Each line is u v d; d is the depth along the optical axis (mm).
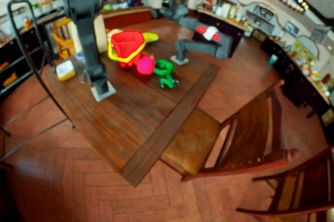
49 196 574
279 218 403
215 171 460
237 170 348
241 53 3397
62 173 758
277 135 275
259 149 313
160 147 386
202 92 587
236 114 687
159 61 651
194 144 720
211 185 963
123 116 431
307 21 2778
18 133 762
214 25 2500
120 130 396
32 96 1122
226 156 475
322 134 1906
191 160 648
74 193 692
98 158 944
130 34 581
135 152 360
